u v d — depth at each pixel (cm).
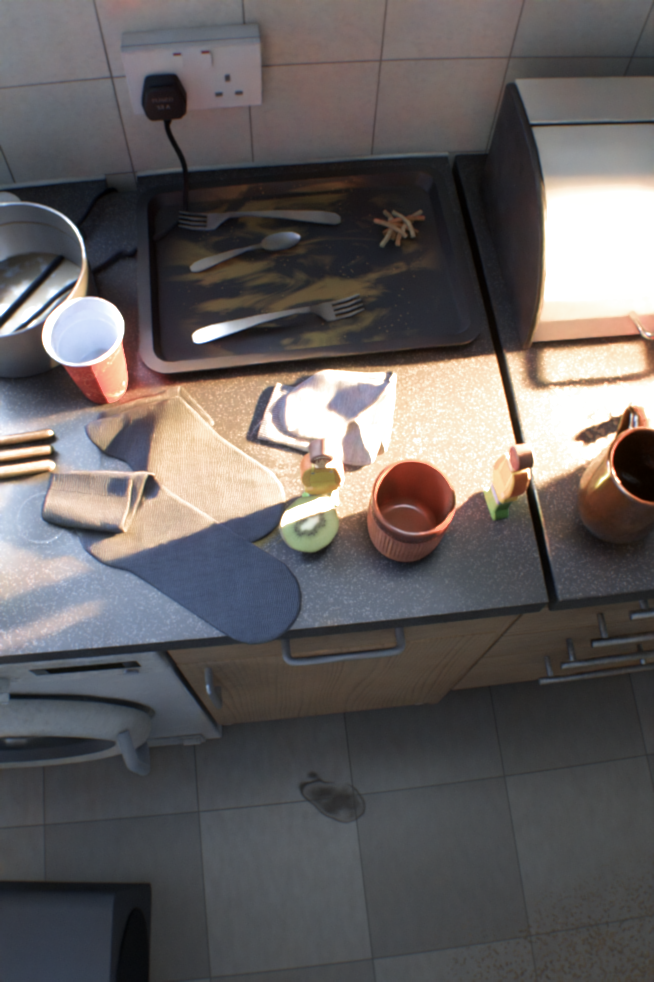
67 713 106.9
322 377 91.5
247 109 97.2
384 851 157.5
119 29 84.7
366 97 97.5
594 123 95.6
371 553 85.4
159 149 101.3
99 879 153.5
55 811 158.0
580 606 87.1
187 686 115.0
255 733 165.6
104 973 114.9
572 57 94.4
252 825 158.6
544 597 84.1
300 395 91.2
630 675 172.5
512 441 90.9
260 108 97.3
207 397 91.8
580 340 96.5
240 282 97.5
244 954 149.3
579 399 93.3
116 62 88.5
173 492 86.8
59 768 161.3
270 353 91.9
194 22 85.1
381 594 83.7
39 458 88.3
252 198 102.6
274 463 88.9
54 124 95.3
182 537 84.9
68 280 96.8
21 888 123.8
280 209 102.1
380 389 90.0
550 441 91.1
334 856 156.8
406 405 92.2
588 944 151.5
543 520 87.4
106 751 131.8
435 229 101.7
